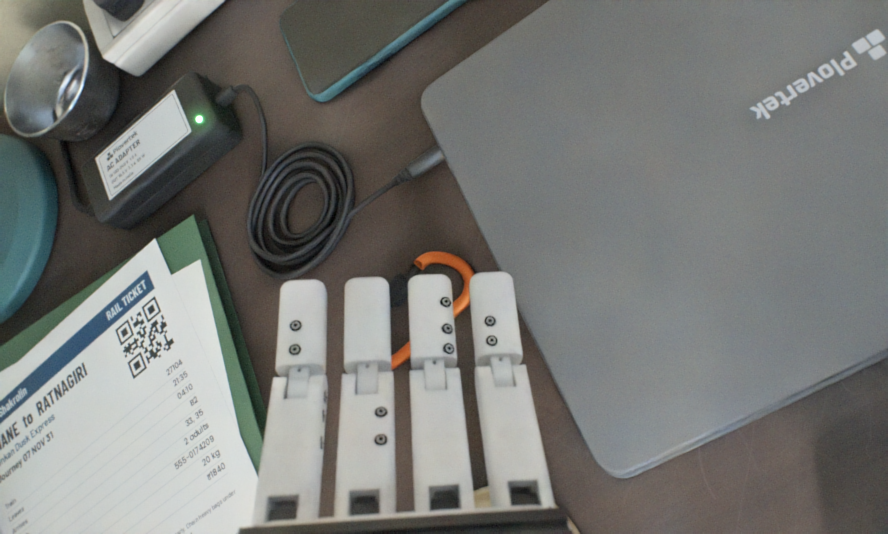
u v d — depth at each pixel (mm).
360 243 415
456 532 155
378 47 425
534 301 343
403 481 375
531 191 354
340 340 408
